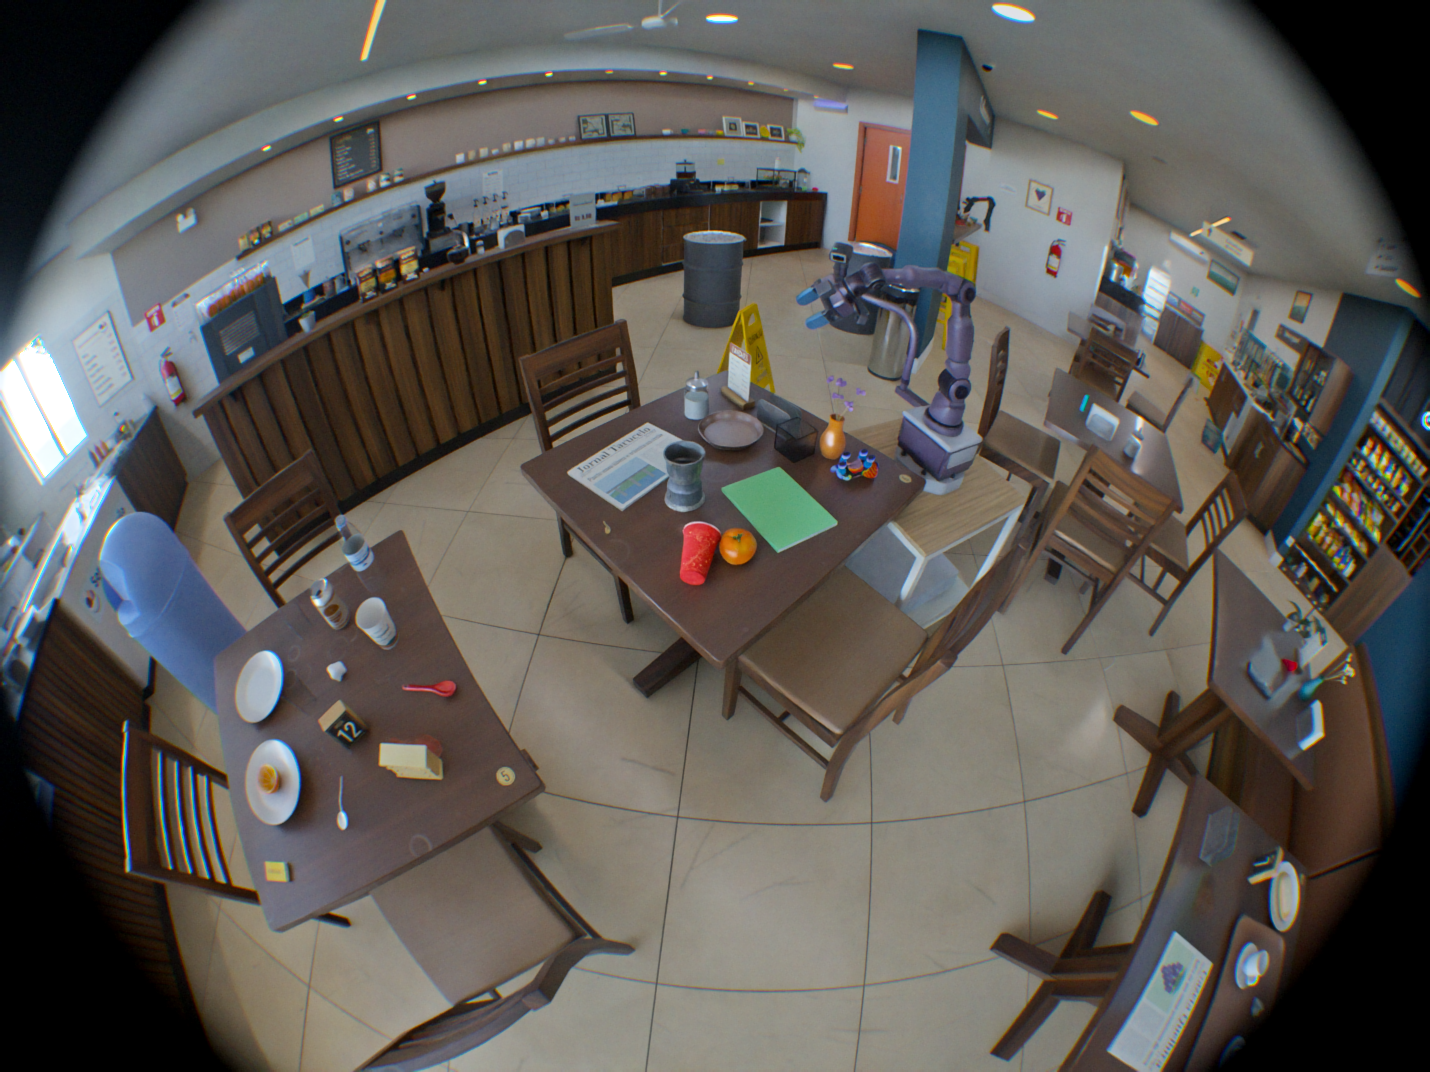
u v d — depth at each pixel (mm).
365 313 1628
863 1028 717
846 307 992
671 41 2656
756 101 4577
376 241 2718
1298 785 515
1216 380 4110
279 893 364
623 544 1081
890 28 1742
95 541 776
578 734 1478
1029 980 716
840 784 1380
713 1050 684
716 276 3459
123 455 1186
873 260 3381
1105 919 794
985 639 1775
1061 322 4711
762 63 3560
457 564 1963
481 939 619
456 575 1920
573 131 3565
